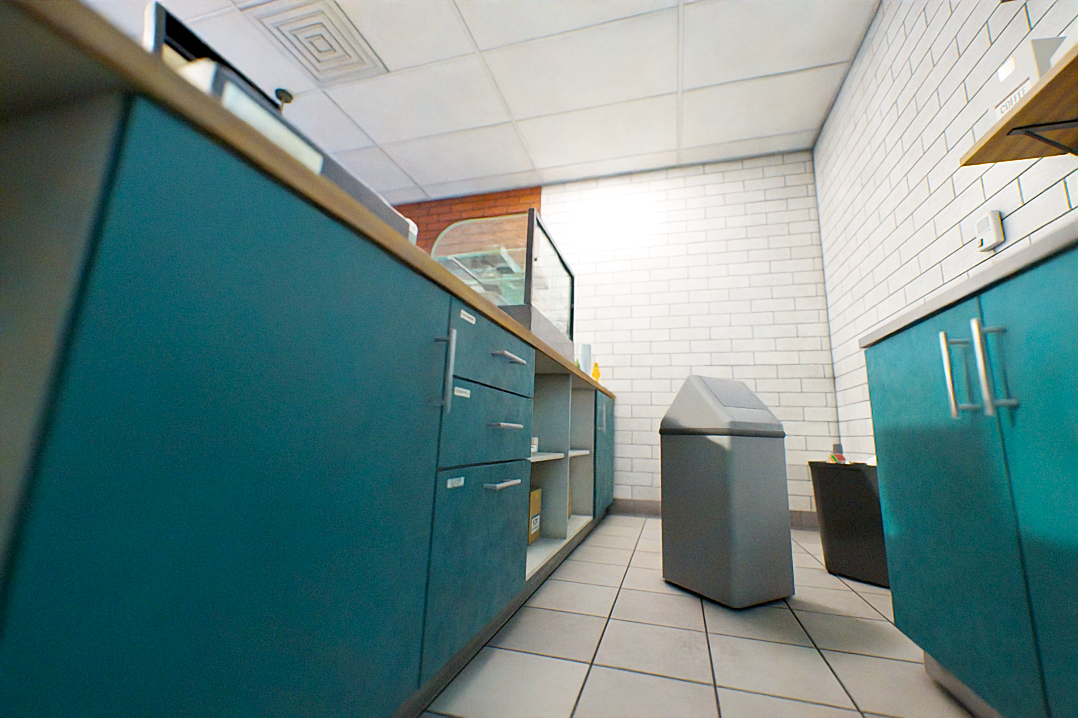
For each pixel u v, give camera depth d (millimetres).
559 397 2067
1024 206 1365
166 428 407
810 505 2913
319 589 576
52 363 347
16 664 312
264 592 499
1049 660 663
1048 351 653
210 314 448
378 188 4131
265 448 504
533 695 955
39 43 352
